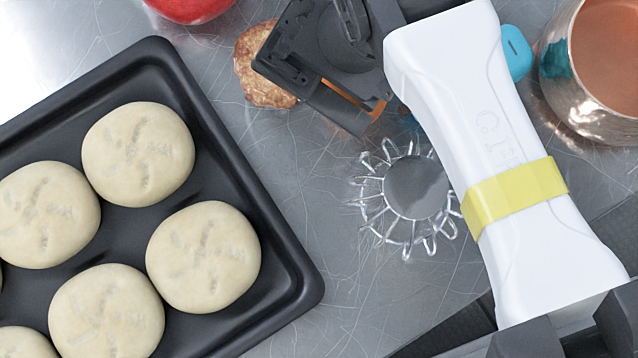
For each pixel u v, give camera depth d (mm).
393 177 804
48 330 897
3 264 904
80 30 934
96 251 907
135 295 866
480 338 1653
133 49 913
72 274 904
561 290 555
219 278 866
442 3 630
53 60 930
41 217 863
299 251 892
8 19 934
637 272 1797
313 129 927
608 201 923
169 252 868
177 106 924
